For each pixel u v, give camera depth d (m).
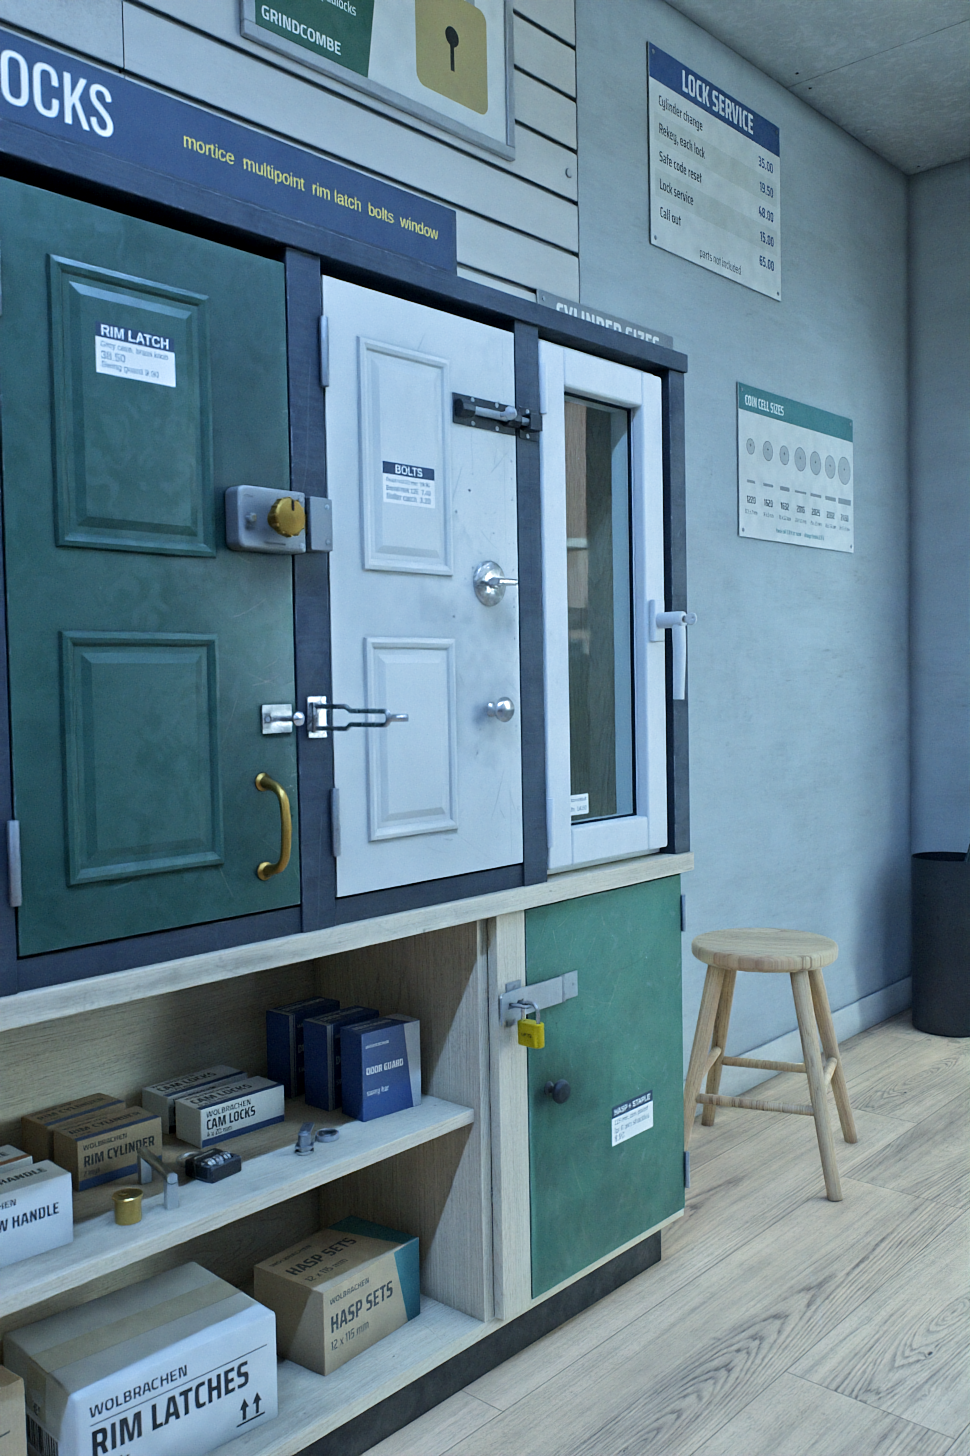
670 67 2.625
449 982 1.705
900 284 3.526
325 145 1.919
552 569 1.751
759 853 2.959
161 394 1.256
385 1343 1.639
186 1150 1.551
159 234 1.257
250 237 1.352
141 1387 1.349
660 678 1.960
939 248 3.501
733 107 2.820
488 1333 1.693
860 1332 1.830
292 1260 1.648
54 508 1.174
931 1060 3.114
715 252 2.769
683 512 1.993
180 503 1.275
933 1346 1.788
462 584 1.603
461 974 1.689
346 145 1.951
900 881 3.575
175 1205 1.378
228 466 1.324
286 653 1.386
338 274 1.479
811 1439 1.576
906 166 3.484
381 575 1.494
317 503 1.379
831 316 3.207
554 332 1.741
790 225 3.037
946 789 3.552
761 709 2.958
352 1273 1.608
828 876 3.232
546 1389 1.698
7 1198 1.248
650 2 2.575
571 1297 1.884
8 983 1.146
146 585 1.250
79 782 1.196
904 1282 1.978
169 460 1.264
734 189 2.827
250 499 1.314
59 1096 1.586
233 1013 1.790
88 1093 1.617
